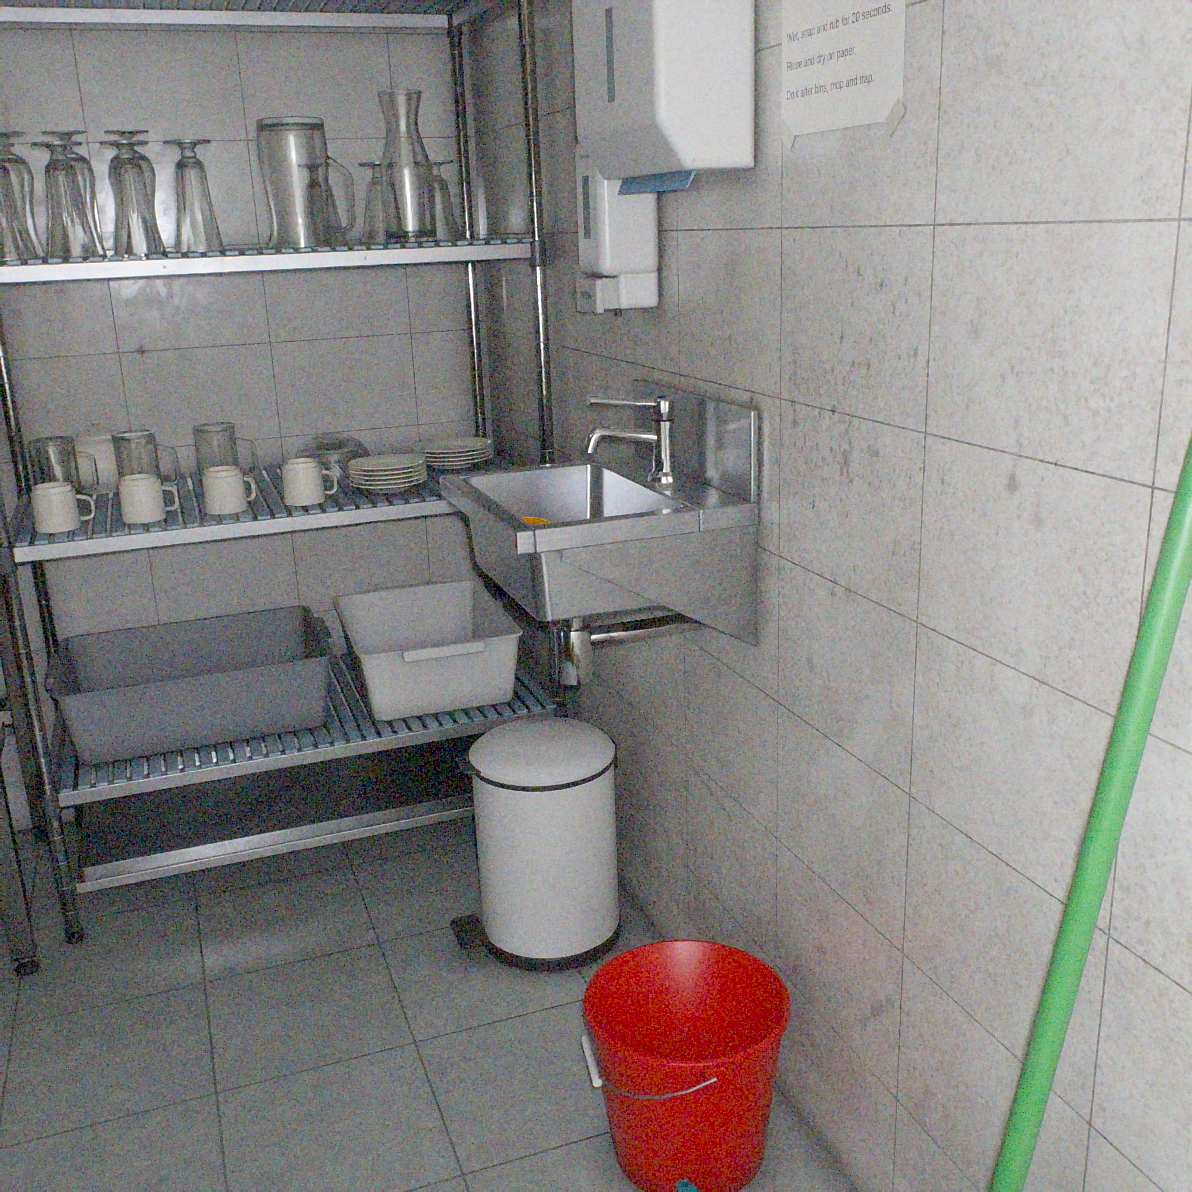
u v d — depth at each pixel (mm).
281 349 2573
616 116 1518
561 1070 1829
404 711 2379
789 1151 1653
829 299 1357
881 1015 1463
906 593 1292
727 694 1757
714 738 1822
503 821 2009
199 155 2422
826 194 1334
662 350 1810
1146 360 940
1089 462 1012
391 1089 1803
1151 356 935
